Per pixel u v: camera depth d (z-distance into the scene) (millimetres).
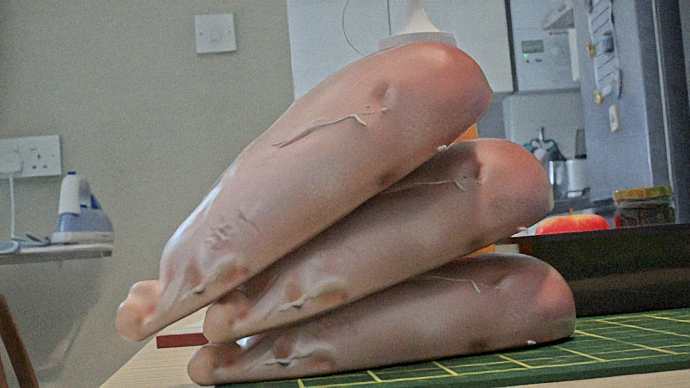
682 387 333
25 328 2500
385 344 425
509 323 450
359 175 418
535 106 5182
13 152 2460
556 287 471
